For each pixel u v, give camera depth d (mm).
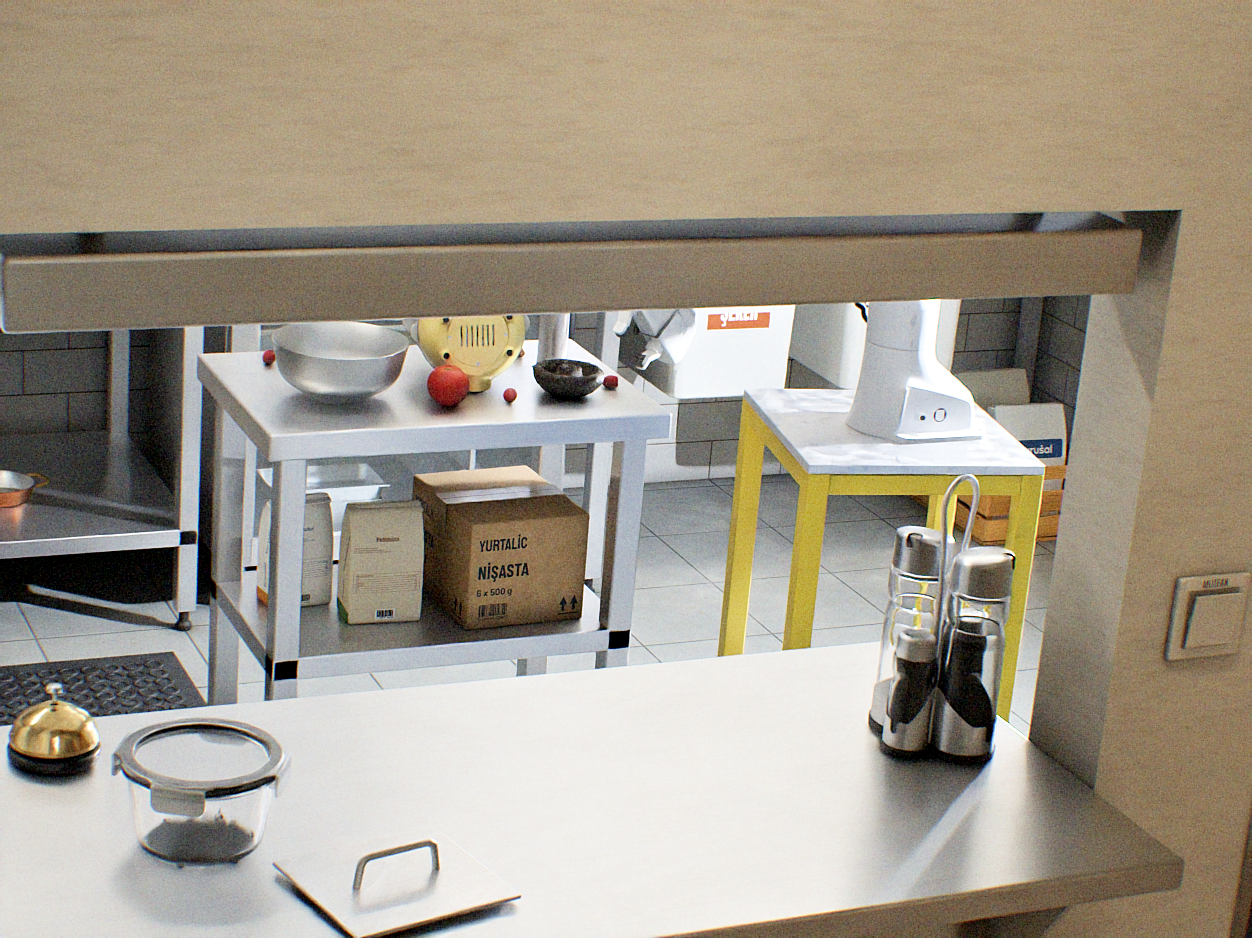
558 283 2061
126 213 1907
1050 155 2226
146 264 1915
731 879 2238
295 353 3637
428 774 2387
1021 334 6546
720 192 2105
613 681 2630
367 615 3841
